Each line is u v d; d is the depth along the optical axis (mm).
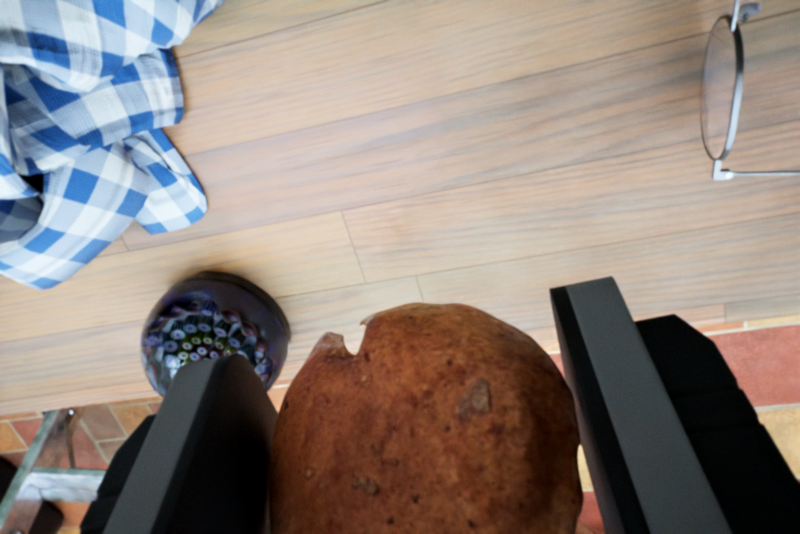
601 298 65
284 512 68
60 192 264
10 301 368
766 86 254
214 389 71
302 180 303
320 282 331
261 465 77
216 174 308
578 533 89
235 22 270
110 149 274
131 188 285
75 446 1843
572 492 59
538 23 254
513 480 59
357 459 64
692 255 294
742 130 264
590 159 278
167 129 299
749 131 263
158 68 277
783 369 1381
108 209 282
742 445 52
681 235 290
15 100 261
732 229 285
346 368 70
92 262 345
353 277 327
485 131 278
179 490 60
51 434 1525
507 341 69
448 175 291
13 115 259
